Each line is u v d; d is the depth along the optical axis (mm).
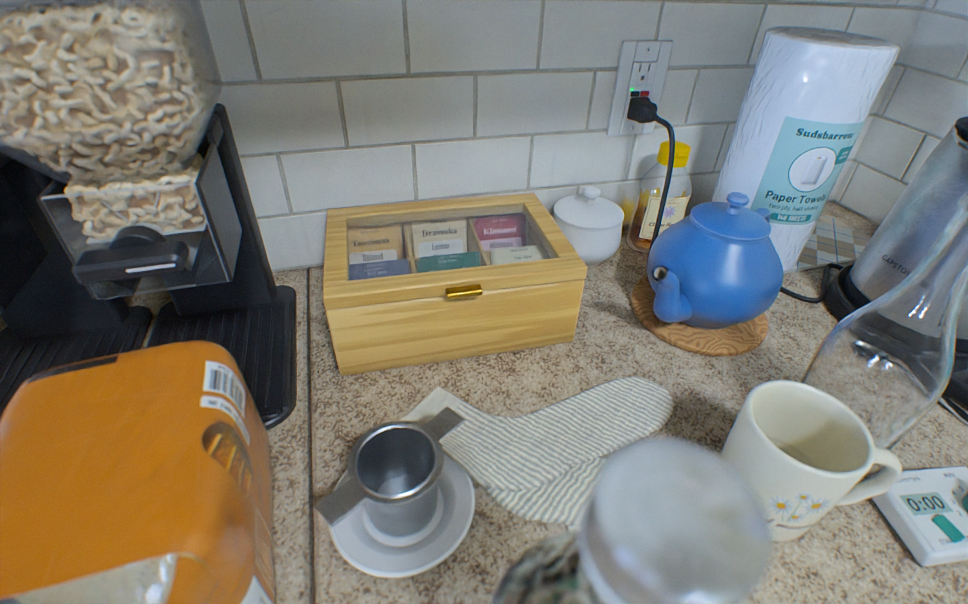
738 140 603
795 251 634
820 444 370
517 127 600
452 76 541
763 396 370
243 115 502
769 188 585
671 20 574
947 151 465
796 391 367
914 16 670
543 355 518
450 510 365
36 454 252
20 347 482
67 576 205
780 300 612
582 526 129
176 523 226
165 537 220
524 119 596
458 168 609
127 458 253
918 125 702
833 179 576
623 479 121
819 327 572
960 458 429
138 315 530
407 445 366
